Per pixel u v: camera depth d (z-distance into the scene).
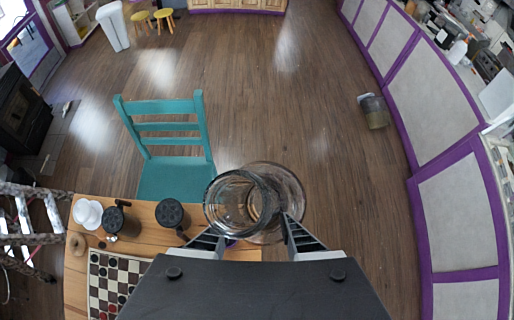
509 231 0.563
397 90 1.861
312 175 1.581
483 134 0.841
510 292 0.401
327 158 1.659
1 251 0.464
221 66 2.038
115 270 0.529
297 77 2.056
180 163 1.044
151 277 0.062
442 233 1.135
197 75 1.955
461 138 1.094
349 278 0.065
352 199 1.518
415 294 1.174
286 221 0.140
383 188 1.581
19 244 0.577
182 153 1.567
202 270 0.070
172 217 0.513
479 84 1.119
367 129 1.843
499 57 1.850
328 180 1.573
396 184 1.609
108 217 0.486
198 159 1.063
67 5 1.721
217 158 1.575
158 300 0.052
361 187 1.569
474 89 1.035
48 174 1.326
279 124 1.763
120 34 1.922
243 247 0.629
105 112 1.682
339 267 0.072
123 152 1.522
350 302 0.053
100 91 1.798
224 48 2.188
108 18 1.639
